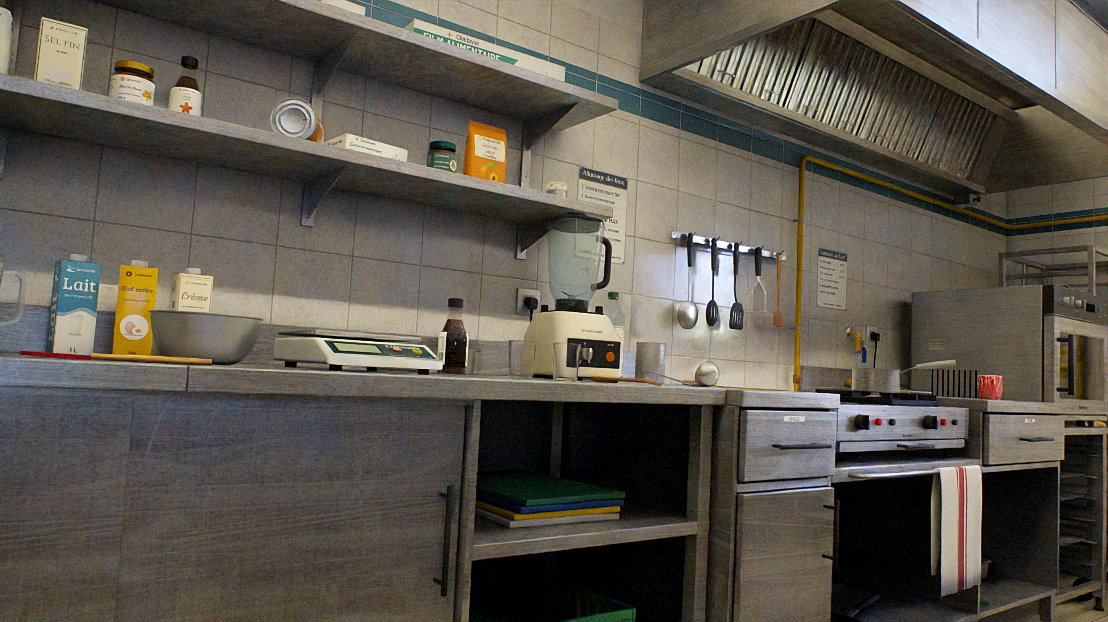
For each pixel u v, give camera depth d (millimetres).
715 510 1847
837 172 3376
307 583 1285
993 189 3873
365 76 2062
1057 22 2650
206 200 1826
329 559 1309
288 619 1265
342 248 2023
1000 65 2376
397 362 1509
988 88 3590
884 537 2797
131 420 1120
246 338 1414
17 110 1466
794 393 1929
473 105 2247
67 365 1052
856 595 2672
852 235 3430
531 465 2359
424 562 1414
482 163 2096
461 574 1443
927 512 2677
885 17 2960
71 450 1074
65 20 1663
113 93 1532
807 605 1934
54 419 1063
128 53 1735
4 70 1455
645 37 2675
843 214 3393
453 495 1455
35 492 1047
